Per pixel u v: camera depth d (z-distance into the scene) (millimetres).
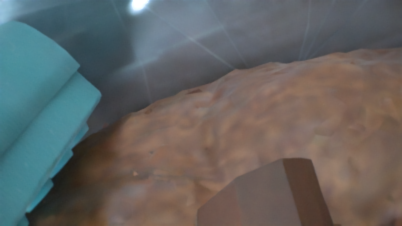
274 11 102
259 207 75
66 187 90
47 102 81
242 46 103
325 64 89
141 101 107
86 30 104
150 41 104
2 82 77
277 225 76
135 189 81
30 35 92
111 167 90
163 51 104
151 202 79
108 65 105
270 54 104
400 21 101
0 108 71
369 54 97
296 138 83
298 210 77
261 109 87
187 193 81
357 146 83
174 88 106
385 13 101
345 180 82
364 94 85
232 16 102
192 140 89
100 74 106
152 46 104
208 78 105
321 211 80
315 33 102
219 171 85
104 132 97
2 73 79
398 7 101
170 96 106
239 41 103
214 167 86
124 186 82
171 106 95
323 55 103
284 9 102
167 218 79
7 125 69
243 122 87
